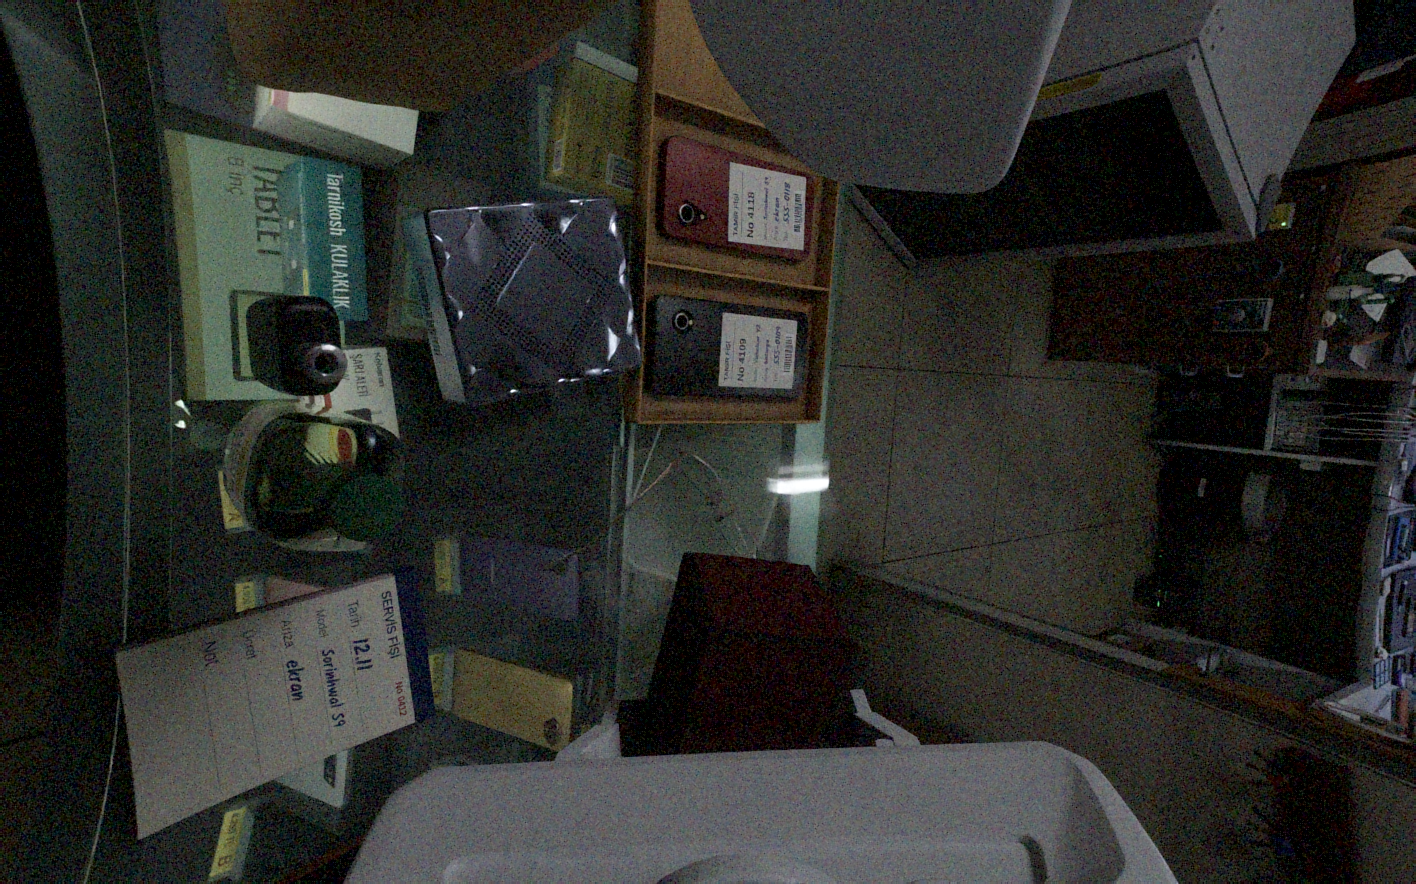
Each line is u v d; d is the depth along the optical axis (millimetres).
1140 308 2542
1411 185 2117
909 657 1992
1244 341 2321
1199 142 1419
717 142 603
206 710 426
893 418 2290
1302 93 1590
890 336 2236
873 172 142
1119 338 2595
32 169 1092
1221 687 1459
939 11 93
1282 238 2257
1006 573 2782
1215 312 2351
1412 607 2977
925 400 2374
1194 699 1476
